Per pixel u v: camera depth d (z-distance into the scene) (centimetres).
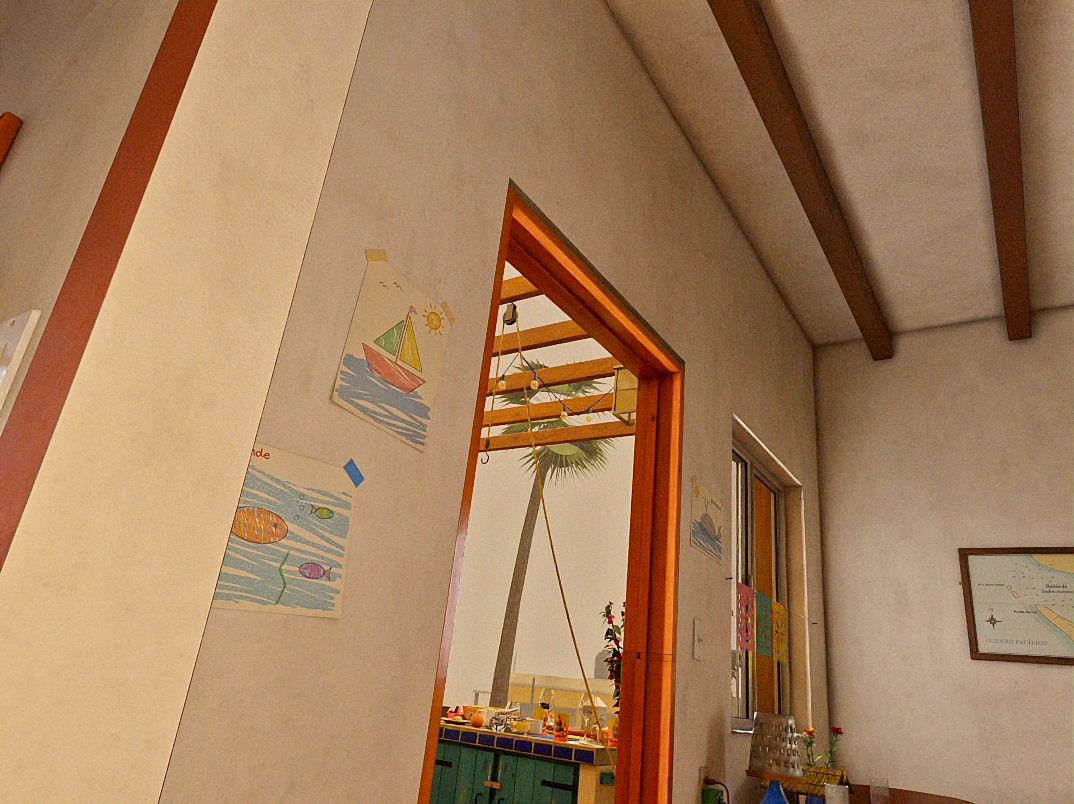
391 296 122.0
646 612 204.5
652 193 228.0
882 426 363.4
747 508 297.8
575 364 381.0
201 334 59.2
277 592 96.3
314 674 99.7
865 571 342.9
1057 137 245.6
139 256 55.7
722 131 259.2
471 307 140.6
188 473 56.8
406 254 126.6
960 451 339.5
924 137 251.8
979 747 295.0
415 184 131.1
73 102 80.1
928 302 347.1
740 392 278.8
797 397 355.5
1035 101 232.9
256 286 64.3
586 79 197.7
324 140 73.3
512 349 352.7
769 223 304.5
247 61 66.5
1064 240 294.5
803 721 305.4
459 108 145.7
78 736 48.0
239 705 89.8
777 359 332.3
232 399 60.8
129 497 52.8
